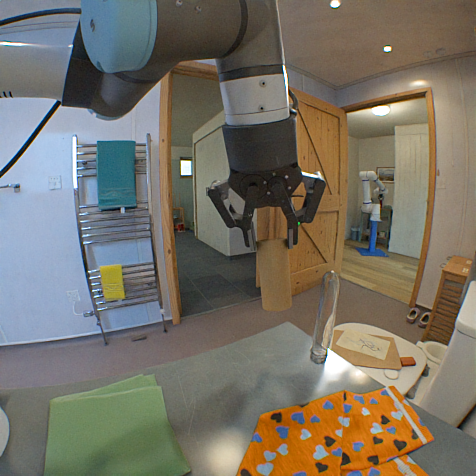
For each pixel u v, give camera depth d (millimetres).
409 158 2979
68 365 1047
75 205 1101
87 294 1286
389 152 3763
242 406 229
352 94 1968
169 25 82
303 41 1330
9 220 950
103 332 1304
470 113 1031
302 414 200
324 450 156
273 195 240
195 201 4584
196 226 4696
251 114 170
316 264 2251
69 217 1161
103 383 241
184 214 6014
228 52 134
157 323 1583
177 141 4955
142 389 233
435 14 661
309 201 240
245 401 237
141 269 1383
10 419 131
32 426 138
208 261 3264
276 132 175
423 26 813
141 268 1458
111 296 1273
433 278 1507
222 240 3574
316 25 1115
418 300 1634
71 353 1161
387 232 3730
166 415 199
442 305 1063
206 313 1840
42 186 1038
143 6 66
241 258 3406
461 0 456
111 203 1195
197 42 104
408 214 3146
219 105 2814
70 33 868
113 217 1234
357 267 2866
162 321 1602
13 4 449
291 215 253
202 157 4029
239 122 178
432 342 1026
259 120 172
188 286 2390
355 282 2381
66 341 1230
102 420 176
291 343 352
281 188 225
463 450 99
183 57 114
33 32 724
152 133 1332
